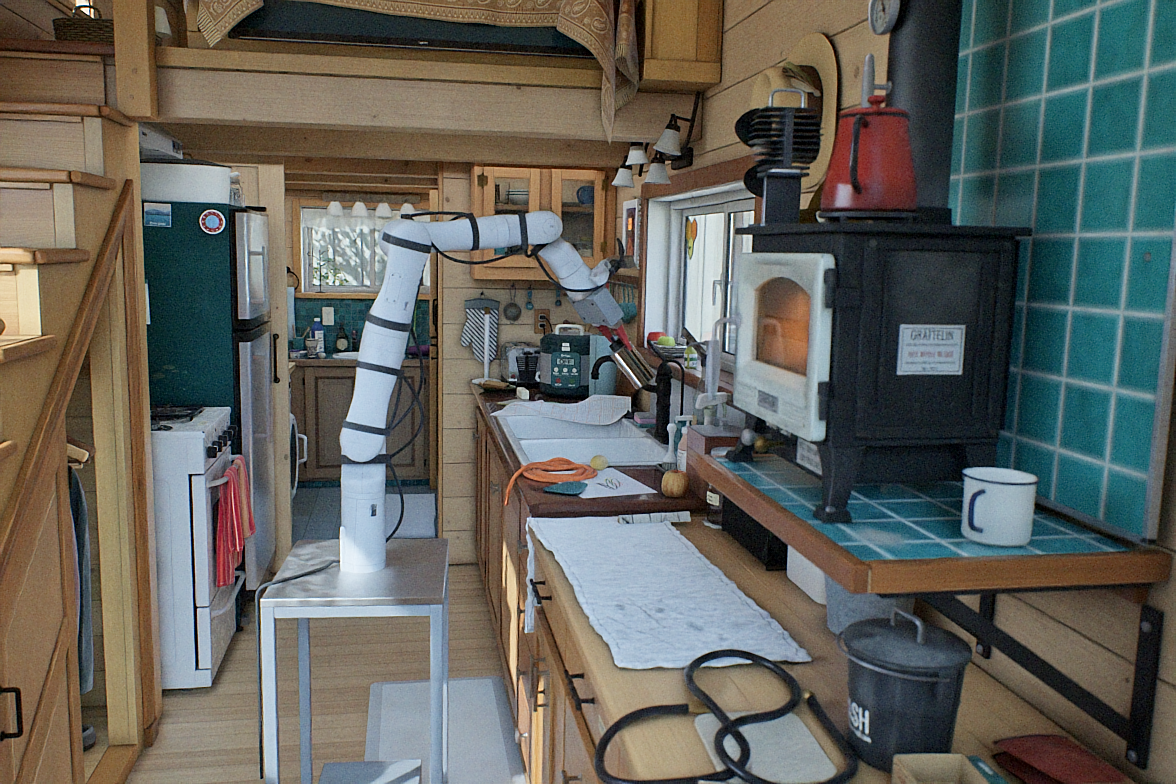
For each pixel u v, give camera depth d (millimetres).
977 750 1322
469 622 4044
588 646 1642
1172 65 1150
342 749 3003
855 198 1298
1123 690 1283
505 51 2870
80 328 2360
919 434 1336
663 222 3794
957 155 1599
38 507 2143
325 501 5890
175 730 3098
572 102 3011
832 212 1320
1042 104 1385
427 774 2851
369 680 3484
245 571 3852
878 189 1288
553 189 4278
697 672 1549
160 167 3598
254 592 3867
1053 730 1383
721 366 3180
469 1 2821
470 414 4681
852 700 1295
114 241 2648
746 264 1575
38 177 2330
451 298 4587
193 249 3646
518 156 3987
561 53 2899
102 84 2764
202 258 3656
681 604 1827
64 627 2305
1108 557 1184
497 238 2087
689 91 3068
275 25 2756
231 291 3709
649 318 3839
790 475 1584
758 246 1593
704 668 1564
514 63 2982
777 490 1481
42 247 2374
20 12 3595
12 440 1961
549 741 2124
